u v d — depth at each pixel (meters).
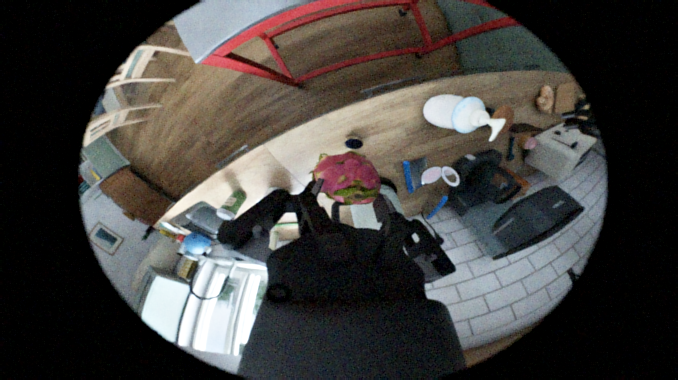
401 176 0.399
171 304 0.344
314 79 0.797
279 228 0.642
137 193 1.071
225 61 0.178
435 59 0.643
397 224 0.086
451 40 0.320
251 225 0.057
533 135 0.256
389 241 0.068
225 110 0.884
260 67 0.308
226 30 0.094
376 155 0.342
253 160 0.335
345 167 0.126
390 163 0.362
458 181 0.320
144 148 0.951
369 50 0.638
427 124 0.276
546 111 0.168
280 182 0.400
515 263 0.229
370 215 0.295
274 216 0.089
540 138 0.230
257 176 0.378
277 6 0.078
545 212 0.121
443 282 0.312
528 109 0.201
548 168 0.231
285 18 0.114
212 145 1.117
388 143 0.316
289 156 0.333
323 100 0.925
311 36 0.545
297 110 0.972
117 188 0.752
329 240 0.056
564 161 0.162
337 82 0.824
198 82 0.644
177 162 1.208
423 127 0.283
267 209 0.071
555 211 0.108
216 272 0.812
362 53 0.657
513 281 0.190
